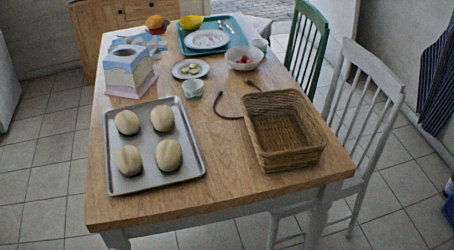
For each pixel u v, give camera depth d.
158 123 1.050
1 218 1.698
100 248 1.582
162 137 1.052
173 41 1.564
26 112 2.509
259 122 1.082
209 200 0.864
